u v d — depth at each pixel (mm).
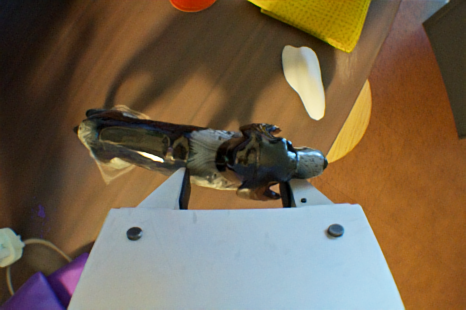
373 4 310
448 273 1014
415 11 1110
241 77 302
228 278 92
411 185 1047
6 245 253
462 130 986
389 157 1056
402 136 1062
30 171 294
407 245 1028
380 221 1036
